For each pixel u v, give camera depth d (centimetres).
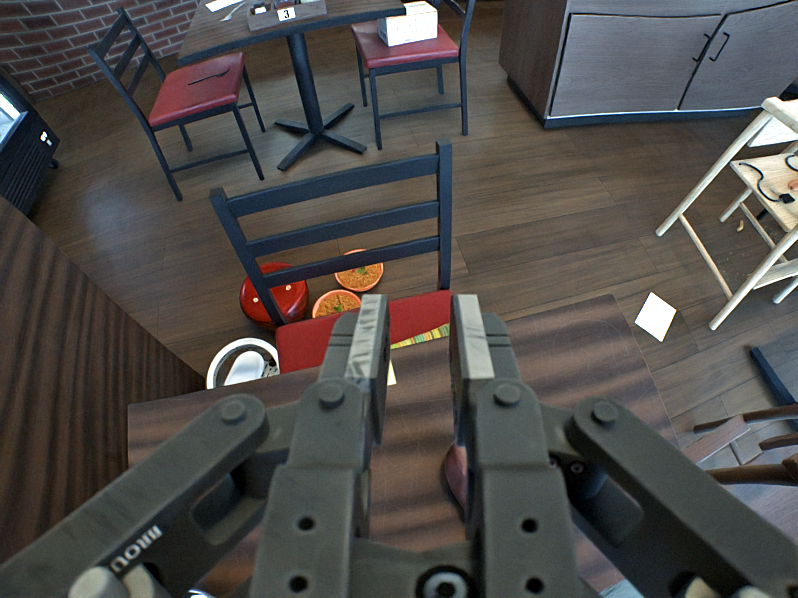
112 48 249.8
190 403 53.7
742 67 164.4
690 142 189.4
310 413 7.5
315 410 7.6
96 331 78.6
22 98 172.9
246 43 112.5
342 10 115.9
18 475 48.6
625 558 6.2
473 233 160.5
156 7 236.8
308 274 82.2
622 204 166.0
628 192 169.7
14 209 57.8
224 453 6.6
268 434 7.6
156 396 99.2
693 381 124.5
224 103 143.2
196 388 126.1
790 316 133.6
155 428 51.9
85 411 68.0
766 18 144.4
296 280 82.9
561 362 54.5
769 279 110.9
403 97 209.5
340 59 236.0
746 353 127.4
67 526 5.0
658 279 146.2
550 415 7.9
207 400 53.9
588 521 7.1
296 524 5.0
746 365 125.0
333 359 9.7
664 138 190.4
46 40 231.6
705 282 144.3
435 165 68.9
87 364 72.6
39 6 216.9
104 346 80.6
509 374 9.1
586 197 168.4
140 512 5.4
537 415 7.3
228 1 132.8
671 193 169.3
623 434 6.7
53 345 63.0
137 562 5.2
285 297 133.6
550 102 173.2
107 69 115.8
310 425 7.3
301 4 109.8
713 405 119.2
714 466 108.6
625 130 192.9
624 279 146.9
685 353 130.0
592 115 190.1
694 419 117.6
